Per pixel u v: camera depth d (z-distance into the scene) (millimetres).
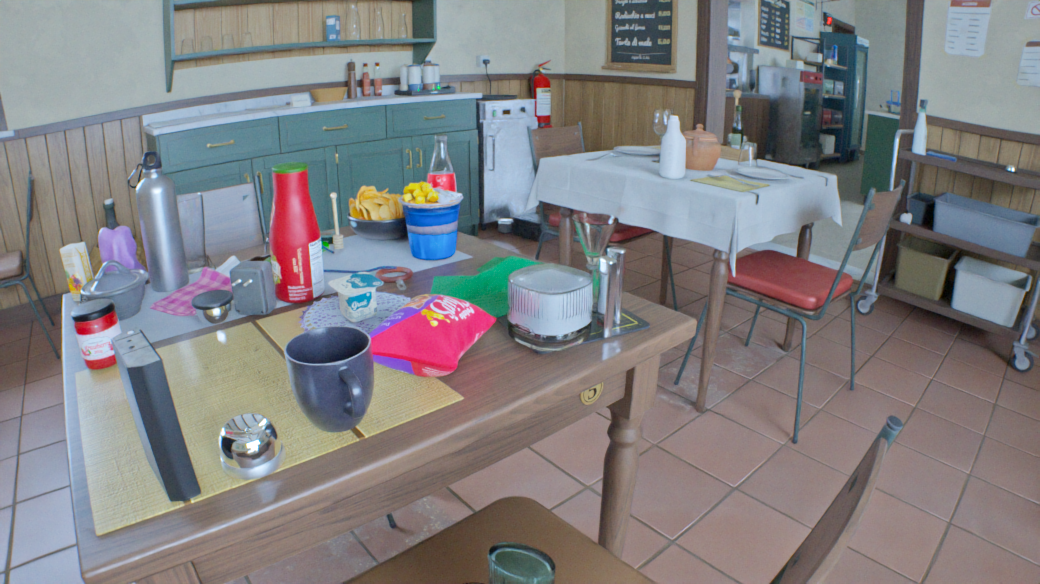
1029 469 1497
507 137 3853
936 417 1827
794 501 1510
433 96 3339
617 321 813
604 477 948
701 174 1927
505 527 852
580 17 4307
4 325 2502
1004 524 1298
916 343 2391
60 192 2561
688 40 3659
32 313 2597
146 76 2696
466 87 4067
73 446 522
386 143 3263
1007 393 1935
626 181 1885
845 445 1730
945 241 2267
